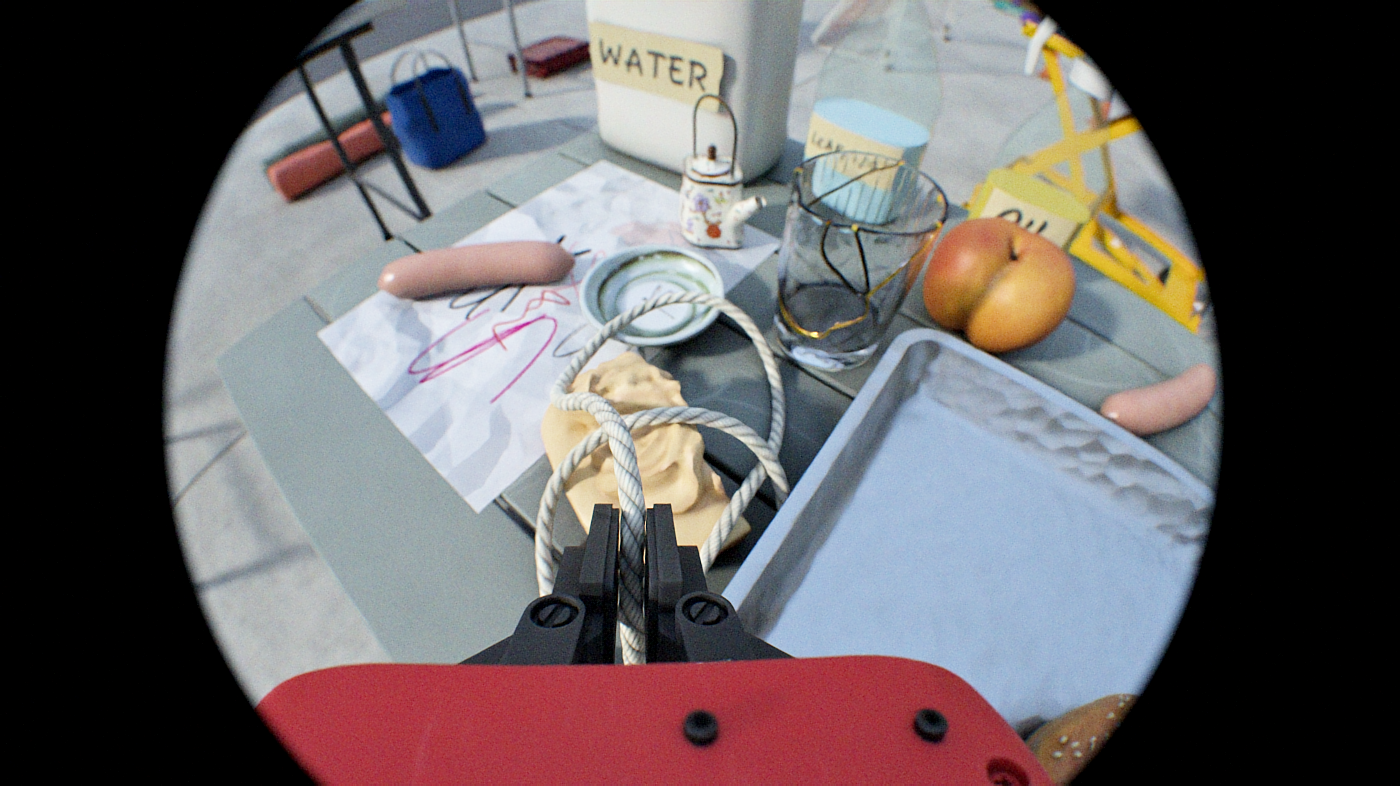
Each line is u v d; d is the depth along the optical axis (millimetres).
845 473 231
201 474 917
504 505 893
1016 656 194
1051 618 203
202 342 1153
